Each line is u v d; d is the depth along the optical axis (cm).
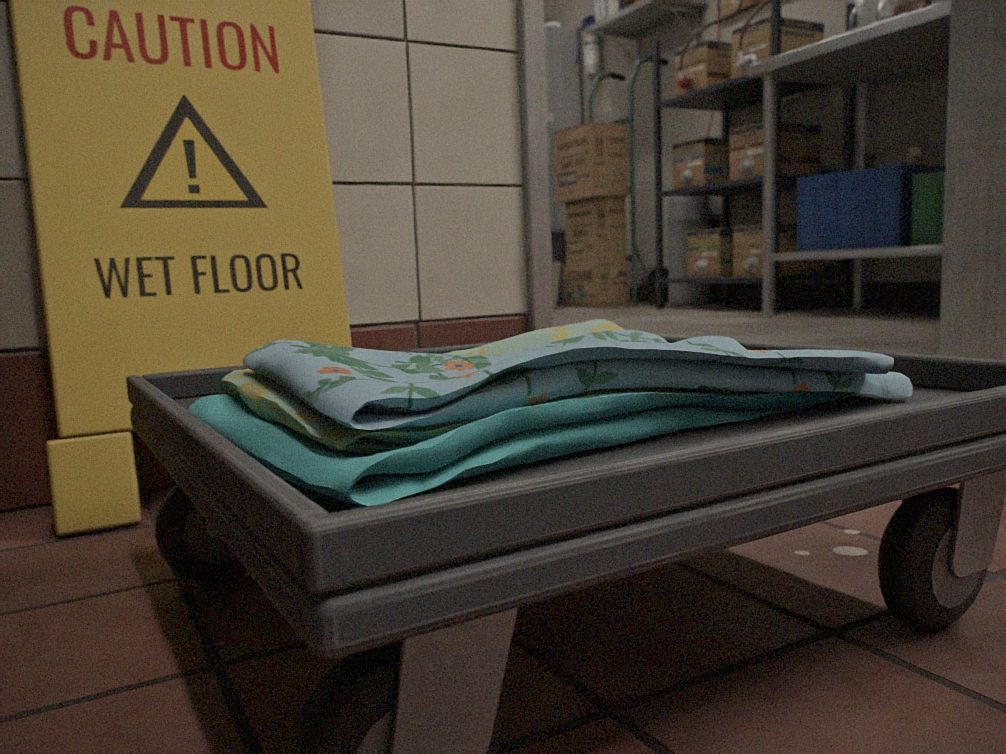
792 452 30.2
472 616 24.0
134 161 72.0
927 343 187.9
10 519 74.5
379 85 89.2
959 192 151.6
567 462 35.2
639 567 27.0
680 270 383.9
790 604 49.4
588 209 396.3
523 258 100.0
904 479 33.9
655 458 27.0
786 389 41.5
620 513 26.3
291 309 77.5
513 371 35.8
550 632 46.9
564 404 34.0
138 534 68.4
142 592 55.5
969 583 44.8
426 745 27.9
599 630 46.9
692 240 350.6
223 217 75.2
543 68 97.2
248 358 45.2
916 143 296.3
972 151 148.7
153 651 46.5
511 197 98.3
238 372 47.6
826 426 31.2
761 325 258.0
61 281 68.7
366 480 30.8
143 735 37.9
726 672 41.5
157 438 46.4
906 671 40.9
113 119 71.5
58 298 68.5
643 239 439.0
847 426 31.7
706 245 343.4
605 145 388.5
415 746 27.7
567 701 39.4
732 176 326.5
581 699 39.5
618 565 26.5
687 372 38.4
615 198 396.5
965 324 153.2
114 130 71.4
